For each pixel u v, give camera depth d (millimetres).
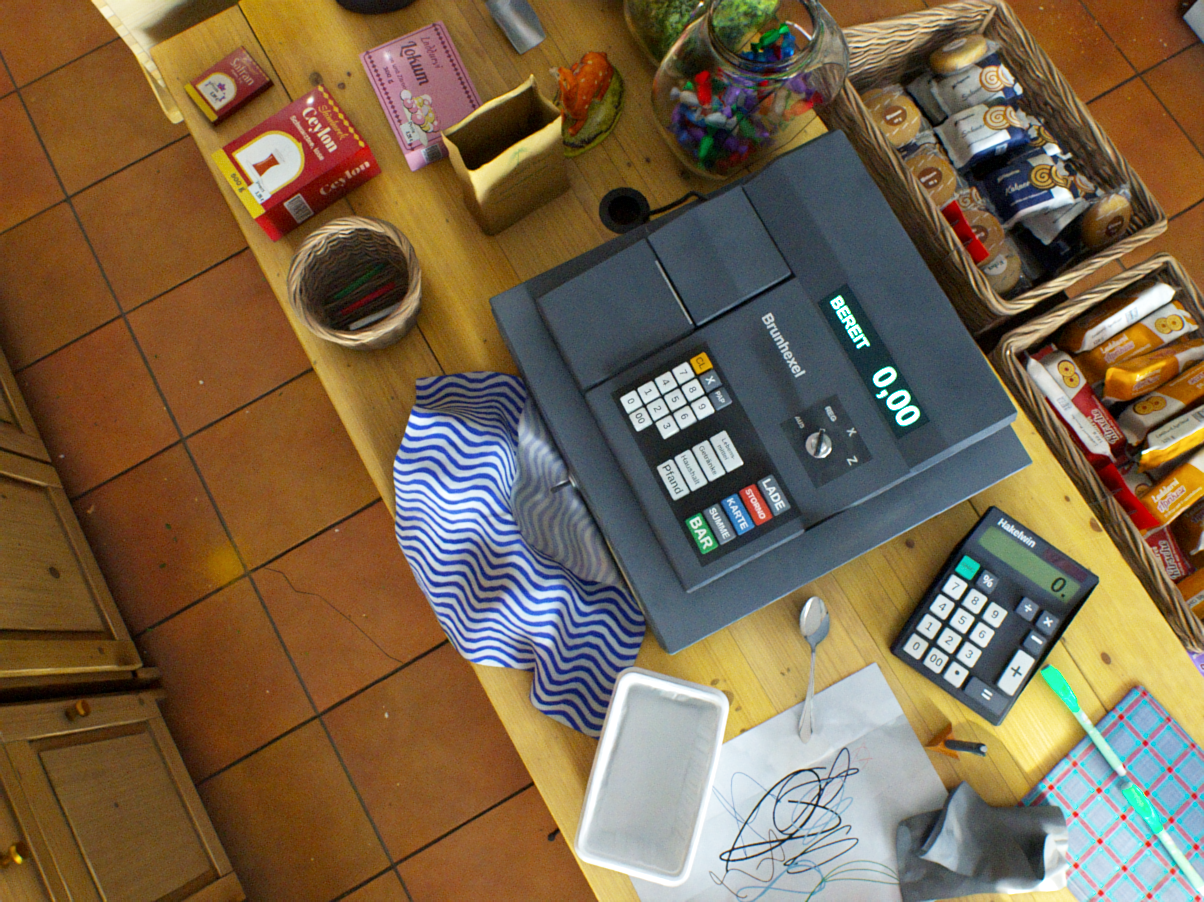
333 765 1858
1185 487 1249
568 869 1811
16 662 1421
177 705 1886
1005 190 1364
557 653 962
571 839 960
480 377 1063
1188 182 2097
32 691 1495
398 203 1112
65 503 1847
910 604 1005
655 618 899
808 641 990
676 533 877
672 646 893
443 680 1890
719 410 885
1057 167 1384
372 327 994
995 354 1229
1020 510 1025
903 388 846
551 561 981
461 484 966
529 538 995
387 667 1897
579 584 999
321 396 2018
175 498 1975
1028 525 1021
